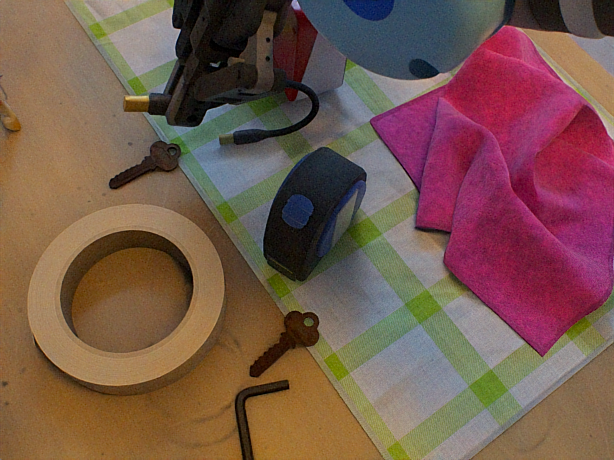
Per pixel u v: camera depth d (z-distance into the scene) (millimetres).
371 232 419
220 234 412
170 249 394
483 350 388
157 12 492
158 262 400
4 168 423
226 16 316
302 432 360
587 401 379
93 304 385
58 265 368
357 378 375
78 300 386
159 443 352
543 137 412
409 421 366
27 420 353
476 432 366
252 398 367
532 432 369
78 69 463
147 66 468
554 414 374
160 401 362
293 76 430
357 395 371
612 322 402
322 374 376
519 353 389
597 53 1589
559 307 398
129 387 346
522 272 400
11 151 429
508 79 440
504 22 160
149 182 425
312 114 424
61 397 360
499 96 444
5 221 406
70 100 451
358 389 372
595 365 390
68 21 483
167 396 364
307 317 388
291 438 358
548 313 399
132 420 357
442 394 374
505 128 446
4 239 400
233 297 393
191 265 374
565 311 397
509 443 365
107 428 354
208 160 435
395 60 166
